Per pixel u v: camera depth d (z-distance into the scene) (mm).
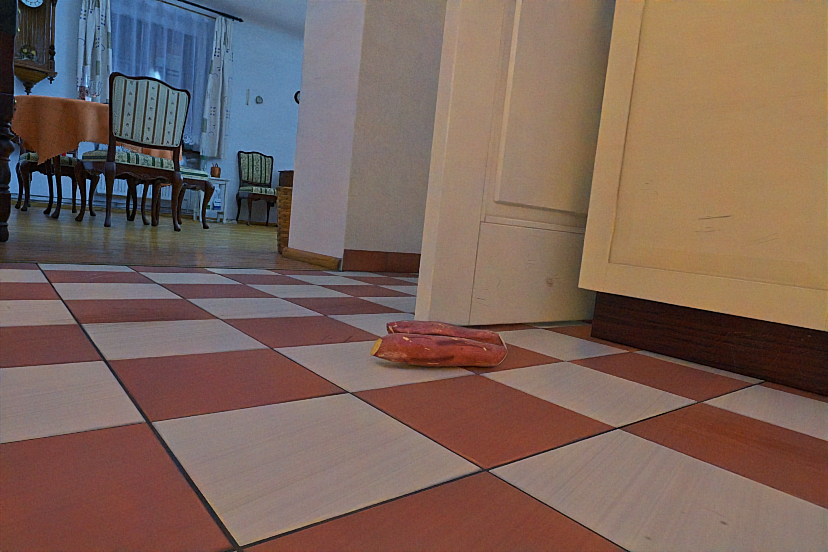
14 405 456
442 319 974
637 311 1004
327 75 2019
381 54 1898
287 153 6904
